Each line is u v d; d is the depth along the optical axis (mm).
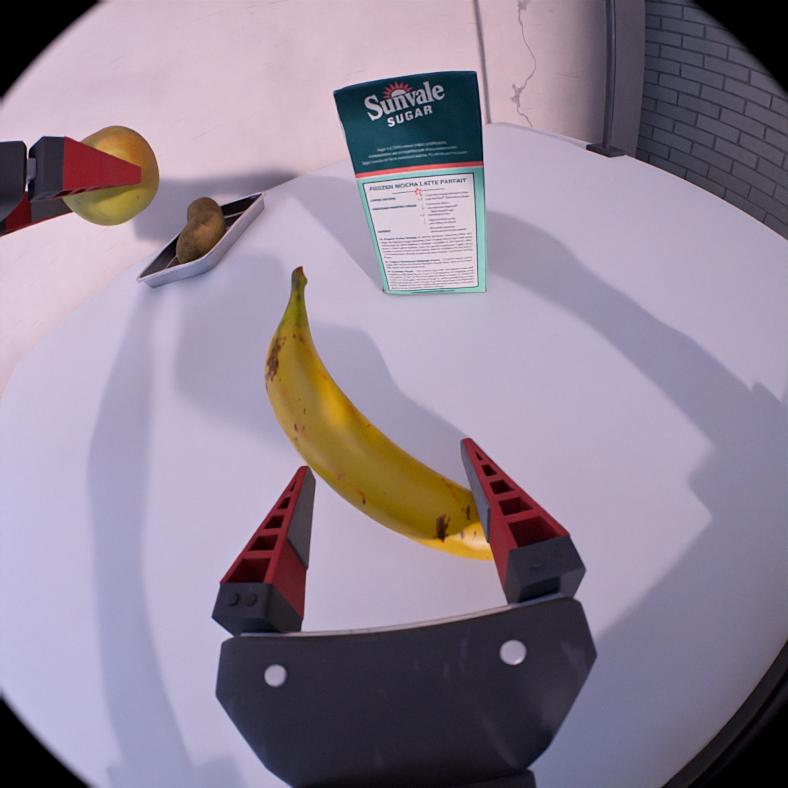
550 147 525
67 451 267
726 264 259
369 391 238
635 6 475
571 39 574
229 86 437
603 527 156
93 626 155
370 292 306
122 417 277
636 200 359
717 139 792
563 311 251
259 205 504
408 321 273
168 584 174
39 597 168
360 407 231
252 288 356
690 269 261
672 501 152
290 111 533
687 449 166
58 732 93
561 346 231
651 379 200
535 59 610
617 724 93
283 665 64
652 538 144
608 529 154
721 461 155
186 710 123
